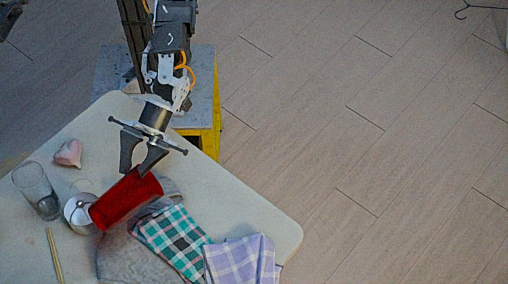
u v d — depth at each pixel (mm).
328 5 2693
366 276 2041
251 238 1310
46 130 2365
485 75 2478
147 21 1620
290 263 2069
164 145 1201
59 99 2442
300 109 2401
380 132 2340
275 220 1366
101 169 1441
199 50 1951
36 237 1352
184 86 1206
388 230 2127
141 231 1296
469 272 2044
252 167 2267
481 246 2092
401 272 2047
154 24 1252
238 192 1404
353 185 2222
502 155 2280
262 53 2554
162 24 1230
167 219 1324
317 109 2400
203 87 1874
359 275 2043
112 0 2725
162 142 1202
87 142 1481
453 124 2355
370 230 2128
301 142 2321
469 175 2237
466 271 2046
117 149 1470
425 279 2033
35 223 1370
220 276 1284
